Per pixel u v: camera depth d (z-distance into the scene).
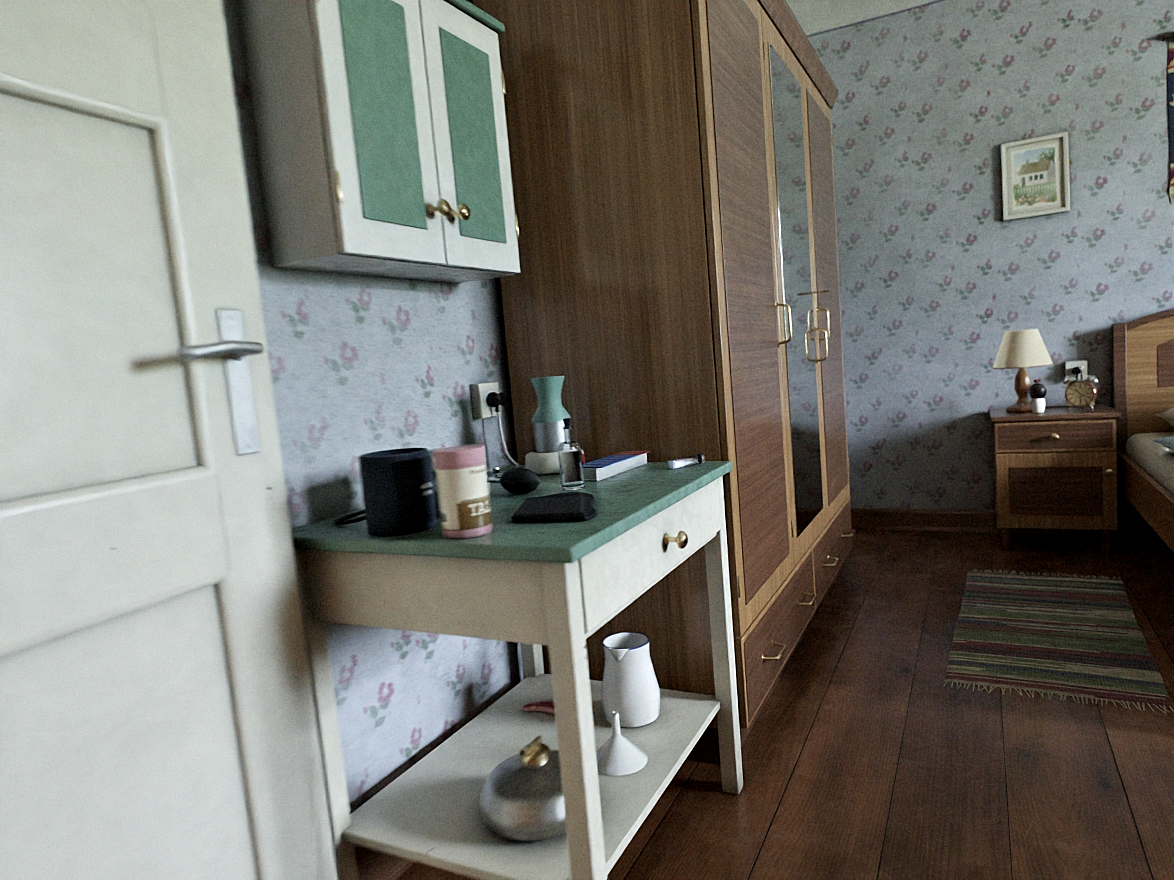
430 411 1.687
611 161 1.736
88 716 0.916
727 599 1.667
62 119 0.912
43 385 0.882
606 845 1.224
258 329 1.144
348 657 1.450
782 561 2.118
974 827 1.525
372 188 1.296
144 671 0.982
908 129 3.643
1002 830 1.509
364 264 1.377
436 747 1.596
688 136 1.649
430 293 1.698
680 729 1.581
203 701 1.058
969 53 3.489
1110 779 1.644
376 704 1.513
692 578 1.786
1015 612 2.634
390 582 1.188
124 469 0.966
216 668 1.078
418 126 1.413
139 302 0.992
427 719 1.650
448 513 1.114
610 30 1.696
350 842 1.320
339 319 1.454
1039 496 3.252
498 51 1.661
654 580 1.297
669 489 1.373
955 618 2.638
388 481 1.164
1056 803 1.578
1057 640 2.375
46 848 0.869
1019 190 3.465
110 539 0.930
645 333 1.756
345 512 1.454
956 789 1.657
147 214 1.006
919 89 3.599
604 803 1.341
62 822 0.885
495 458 1.908
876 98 3.687
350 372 1.475
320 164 1.240
